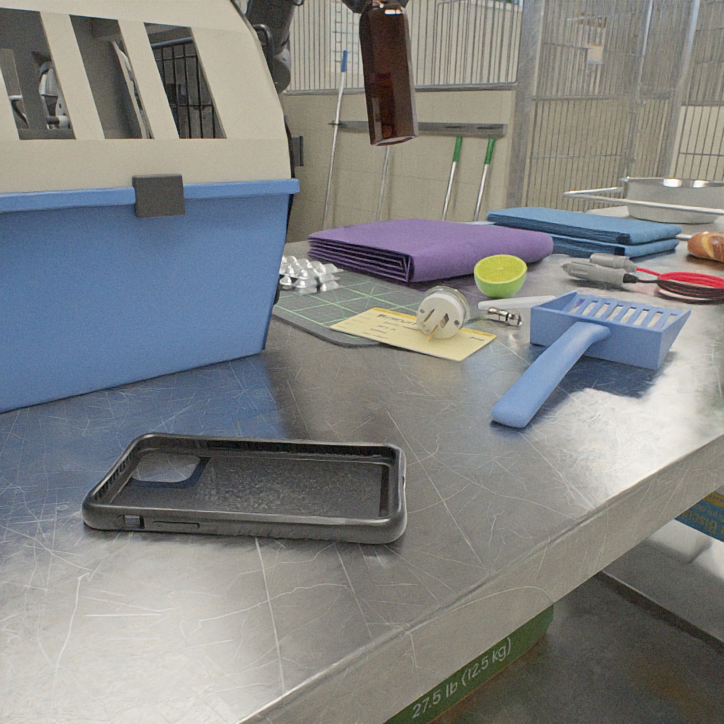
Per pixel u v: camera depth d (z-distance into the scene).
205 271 0.458
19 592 0.259
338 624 0.246
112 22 0.562
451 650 0.272
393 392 0.455
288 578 0.270
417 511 0.317
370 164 3.462
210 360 0.494
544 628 1.165
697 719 1.032
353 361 0.512
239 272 0.476
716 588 1.384
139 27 0.395
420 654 0.258
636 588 1.380
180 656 0.230
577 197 1.298
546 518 0.314
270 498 0.322
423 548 0.290
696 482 0.398
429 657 0.263
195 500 0.320
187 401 0.435
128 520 0.303
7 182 0.359
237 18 0.436
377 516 0.309
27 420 0.404
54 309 0.403
